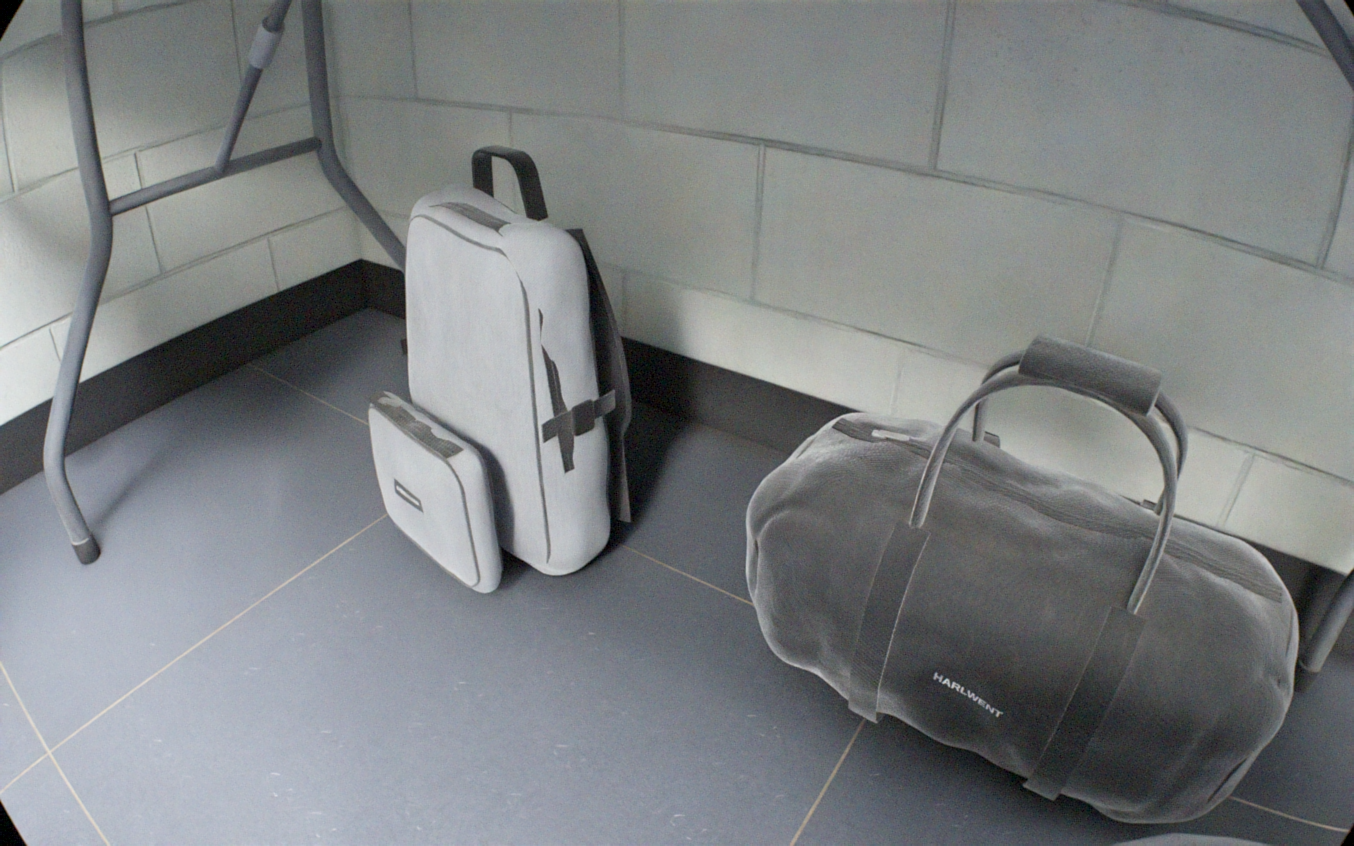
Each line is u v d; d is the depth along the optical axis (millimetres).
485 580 787
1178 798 497
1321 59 537
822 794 640
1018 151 745
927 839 598
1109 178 705
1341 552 703
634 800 634
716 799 636
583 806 627
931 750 675
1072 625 516
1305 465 698
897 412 958
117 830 552
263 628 780
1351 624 717
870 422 715
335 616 802
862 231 880
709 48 879
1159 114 651
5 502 929
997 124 744
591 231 1100
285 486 994
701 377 1102
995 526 580
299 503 965
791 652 689
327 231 1355
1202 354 722
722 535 933
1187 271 698
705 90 907
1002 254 801
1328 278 617
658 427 1133
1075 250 756
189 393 1200
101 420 1073
